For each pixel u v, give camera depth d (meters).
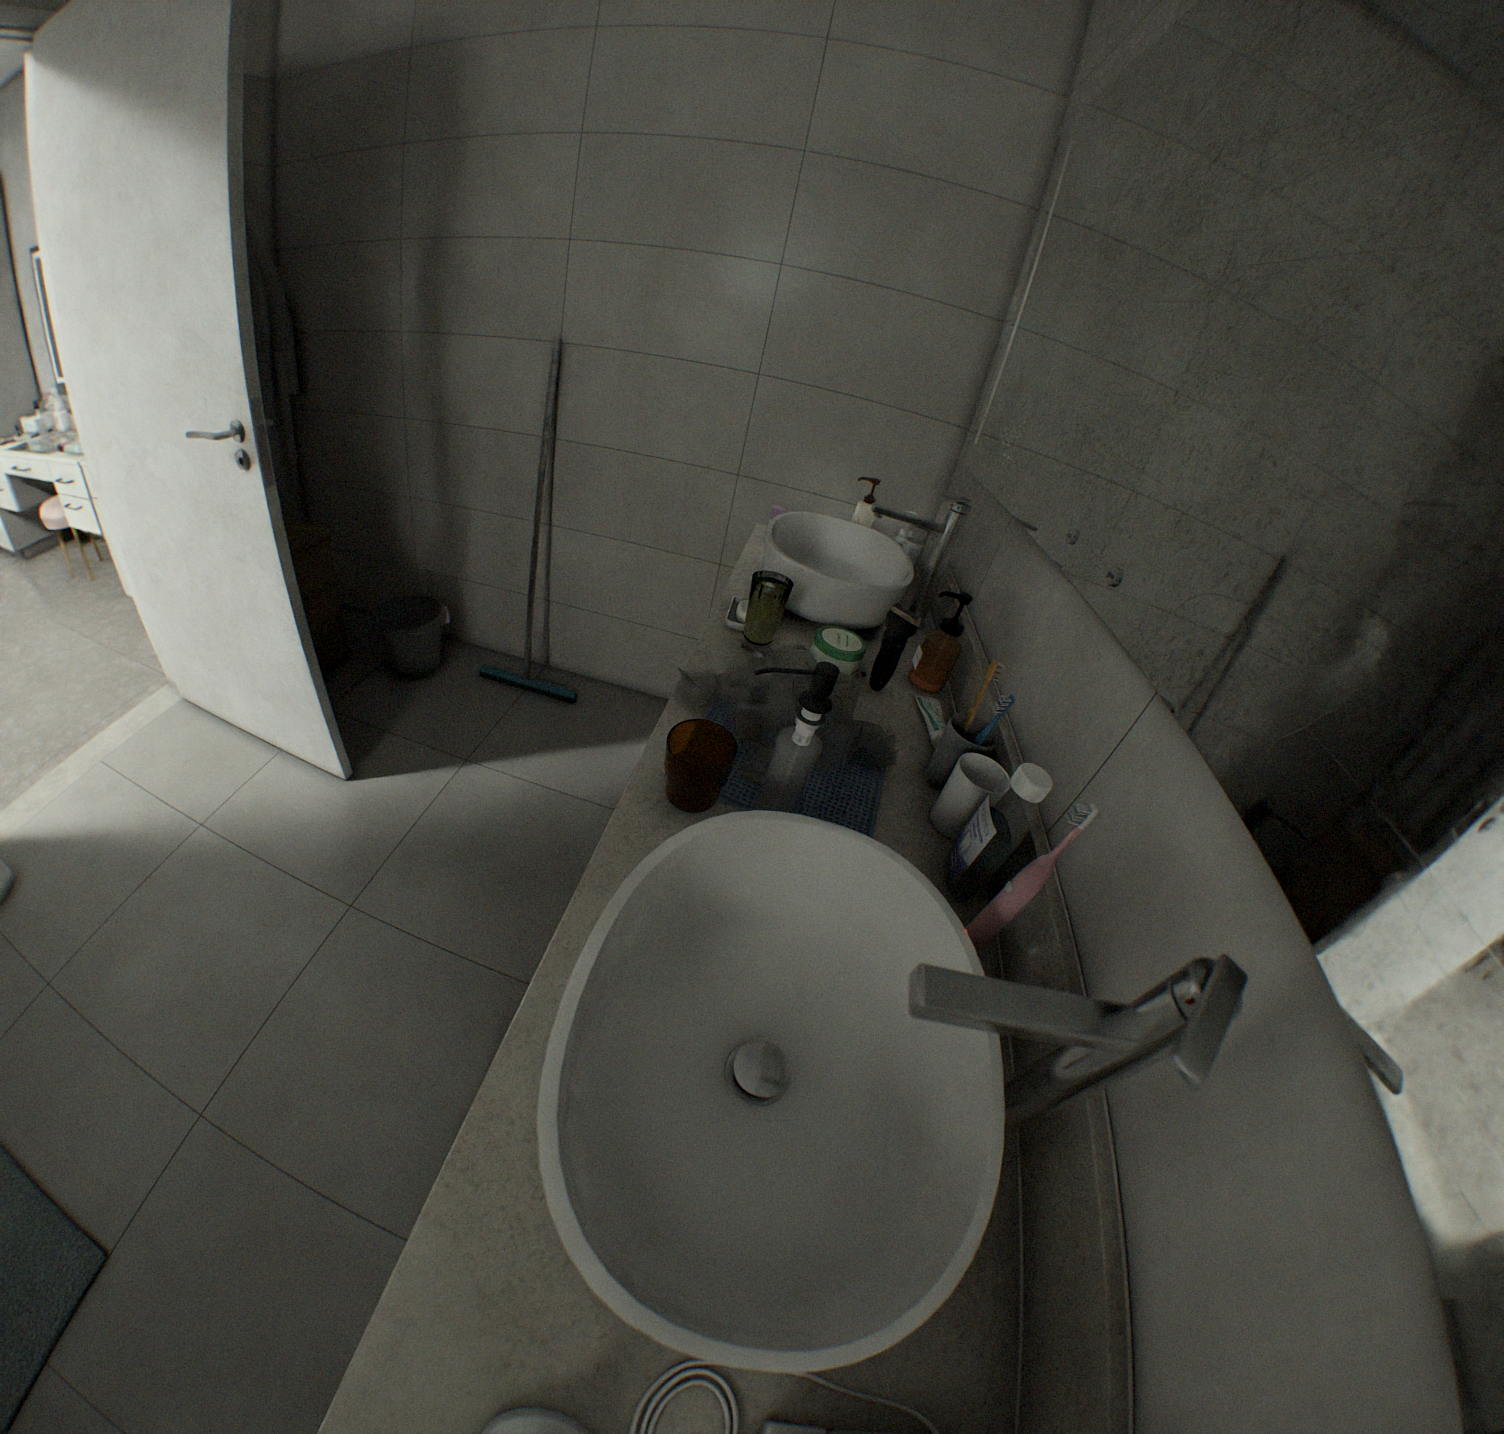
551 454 1.660
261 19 0.837
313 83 1.021
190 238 0.674
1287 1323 0.115
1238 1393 0.109
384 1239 0.711
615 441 1.590
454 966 1.185
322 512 2.008
